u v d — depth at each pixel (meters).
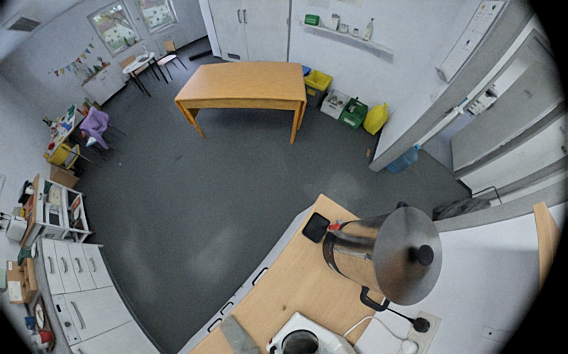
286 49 2.046
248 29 2.113
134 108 2.488
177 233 1.313
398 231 0.212
